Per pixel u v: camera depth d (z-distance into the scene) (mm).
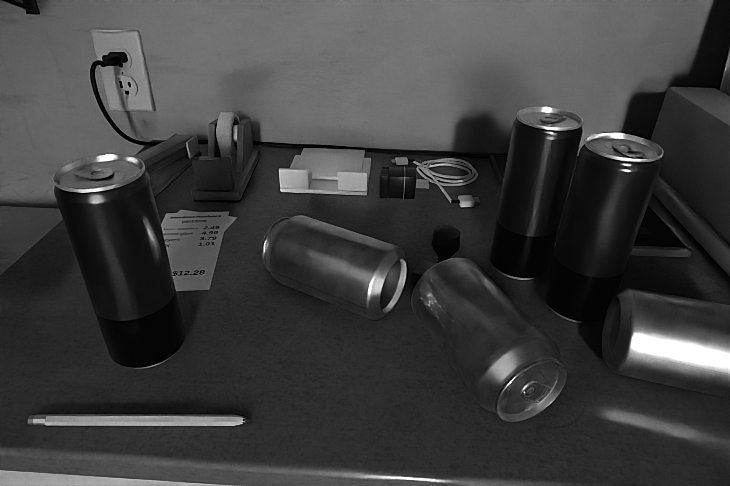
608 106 731
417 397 373
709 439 347
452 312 369
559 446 340
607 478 321
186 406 363
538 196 443
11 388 374
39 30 722
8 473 355
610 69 704
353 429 349
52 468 337
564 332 435
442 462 329
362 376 389
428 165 709
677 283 497
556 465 328
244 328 433
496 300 365
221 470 327
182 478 334
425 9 677
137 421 345
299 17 692
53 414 349
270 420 354
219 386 379
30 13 706
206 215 592
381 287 408
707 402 373
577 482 319
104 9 701
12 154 828
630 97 722
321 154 723
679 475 324
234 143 691
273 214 599
